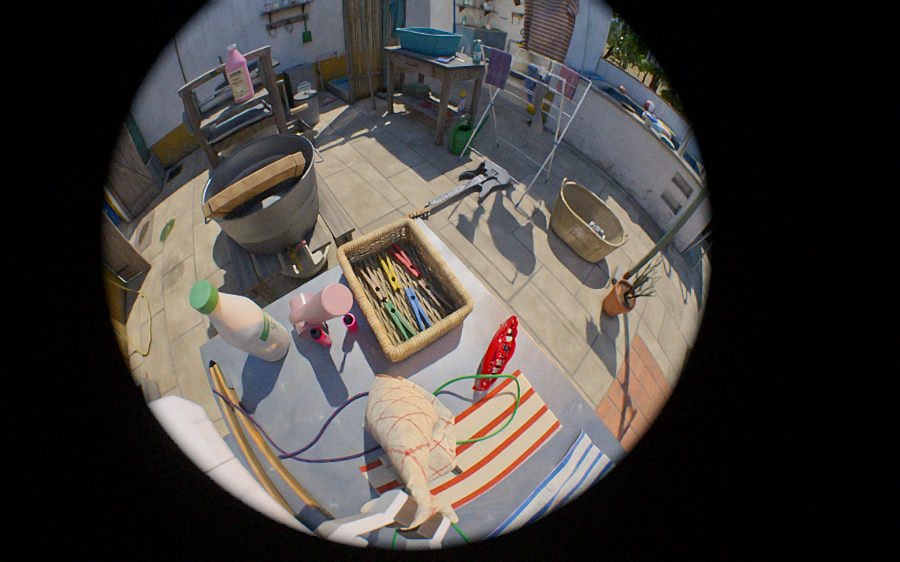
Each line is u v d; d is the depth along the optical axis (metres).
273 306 0.396
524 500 0.193
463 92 1.910
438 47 1.617
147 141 1.599
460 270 0.452
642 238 1.569
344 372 0.340
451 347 0.369
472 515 0.189
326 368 0.342
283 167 0.542
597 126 1.925
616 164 1.930
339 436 0.278
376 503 0.065
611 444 0.219
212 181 0.775
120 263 0.994
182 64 1.385
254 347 0.269
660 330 1.048
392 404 0.207
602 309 1.209
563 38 0.985
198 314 1.123
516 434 0.275
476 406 0.310
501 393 0.319
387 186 1.769
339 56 2.736
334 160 1.954
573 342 1.106
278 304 0.399
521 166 1.992
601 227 1.484
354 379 0.335
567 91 1.273
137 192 1.491
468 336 0.379
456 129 1.922
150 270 1.247
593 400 0.882
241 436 0.238
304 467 0.237
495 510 0.190
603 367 0.988
